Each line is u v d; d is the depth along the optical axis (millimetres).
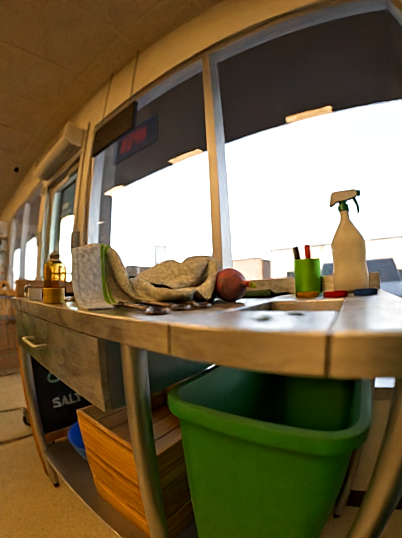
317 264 622
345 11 641
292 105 2365
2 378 1727
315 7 689
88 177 1725
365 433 171
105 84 1775
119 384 349
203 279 520
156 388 412
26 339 495
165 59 1276
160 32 1292
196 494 276
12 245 3726
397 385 134
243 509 226
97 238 1727
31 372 731
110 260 467
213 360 202
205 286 463
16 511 445
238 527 227
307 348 156
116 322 289
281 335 168
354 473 493
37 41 1104
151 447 302
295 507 186
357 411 237
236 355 189
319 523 173
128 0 963
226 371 446
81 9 946
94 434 463
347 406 517
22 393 1528
